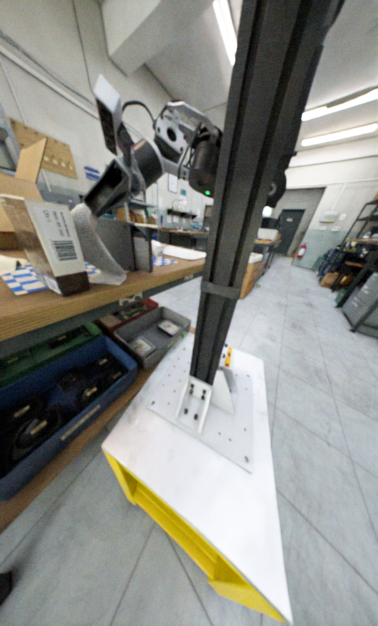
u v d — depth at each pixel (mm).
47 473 395
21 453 389
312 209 5885
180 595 382
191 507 218
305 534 468
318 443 659
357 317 1522
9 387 479
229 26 1668
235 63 119
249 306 1785
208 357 274
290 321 1566
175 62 2110
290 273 3662
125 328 798
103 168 2149
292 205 6193
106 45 1833
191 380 317
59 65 1605
